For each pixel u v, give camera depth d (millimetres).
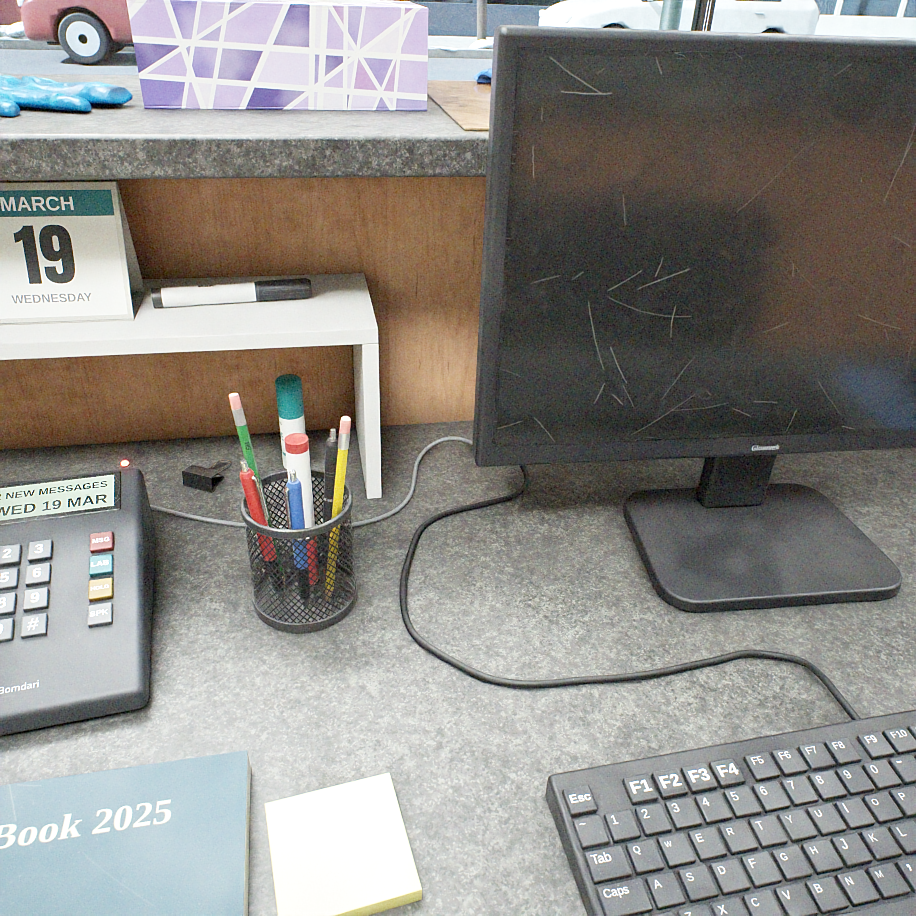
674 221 535
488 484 777
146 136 533
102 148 531
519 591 645
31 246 623
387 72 638
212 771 473
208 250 735
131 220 709
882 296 588
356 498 749
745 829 447
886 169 536
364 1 670
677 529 703
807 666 573
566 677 569
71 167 534
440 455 819
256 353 798
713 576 650
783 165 525
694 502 740
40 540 584
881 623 628
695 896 416
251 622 604
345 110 646
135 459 793
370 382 683
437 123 609
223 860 426
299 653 579
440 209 755
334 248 756
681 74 486
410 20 621
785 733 505
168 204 707
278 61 619
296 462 571
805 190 536
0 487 610
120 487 623
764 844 441
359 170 569
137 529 601
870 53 495
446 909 426
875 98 509
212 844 434
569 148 500
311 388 830
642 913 410
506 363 576
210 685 551
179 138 537
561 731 528
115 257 637
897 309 596
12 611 540
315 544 618
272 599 622
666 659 587
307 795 470
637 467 813
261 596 625
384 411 861
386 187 735
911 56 499
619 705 549
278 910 413
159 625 598
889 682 575
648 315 571
